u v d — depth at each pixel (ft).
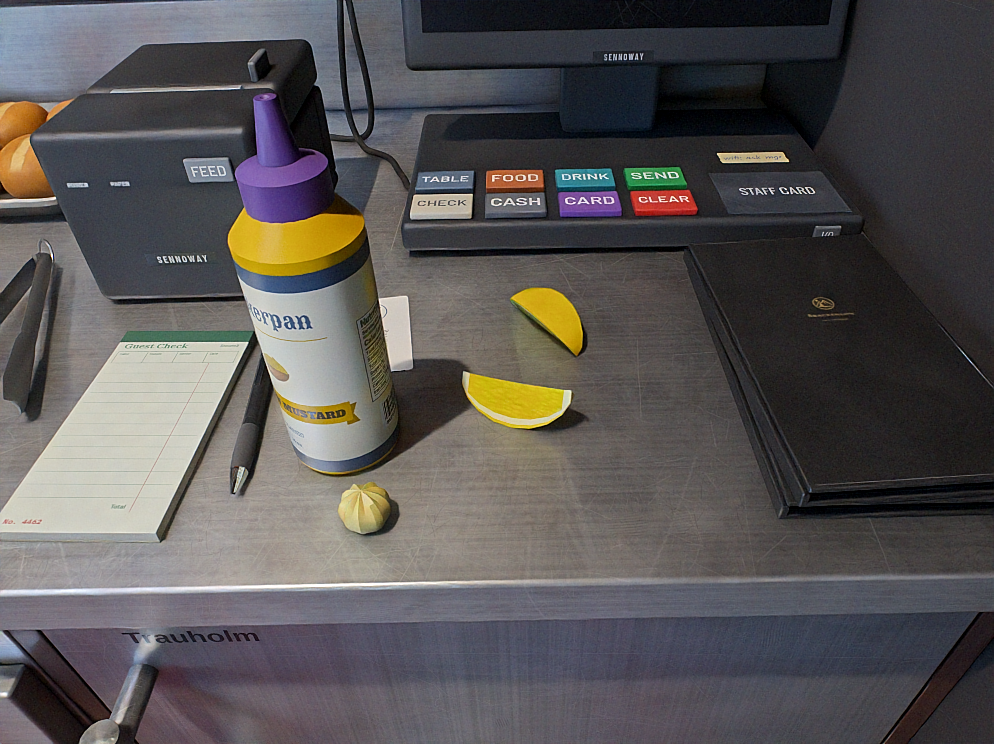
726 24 1.882
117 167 1.511
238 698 1.571
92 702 1.603
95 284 1.828
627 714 1.629
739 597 1.153
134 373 1.514
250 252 1.015
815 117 2.218
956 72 1.516
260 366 1.497
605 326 1.629
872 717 1.643
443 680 1.520
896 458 1.183
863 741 1.729
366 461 1.293
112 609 1.171
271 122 0.957
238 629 1.382
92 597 1.147
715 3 1.860
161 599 1.152
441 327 1.645
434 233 1.815
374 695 1.564
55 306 1.758
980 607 1.175
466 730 1.682
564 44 1.908
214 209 1.576
